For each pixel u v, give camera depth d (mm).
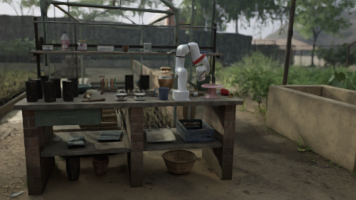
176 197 2579
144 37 17196
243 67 11321
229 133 2842
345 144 3248
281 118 4460
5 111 5437
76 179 2850
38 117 2437
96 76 11797
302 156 3612
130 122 2628
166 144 2829
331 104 3443
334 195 2670
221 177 2916
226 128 2826
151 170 3124
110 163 3290
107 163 2958
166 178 2942
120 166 3194
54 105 2401
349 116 3186
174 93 2668
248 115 5689
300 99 4004
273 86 4676
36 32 2941
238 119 5357
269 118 4798
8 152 3556
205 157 3399
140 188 2730
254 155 3617
